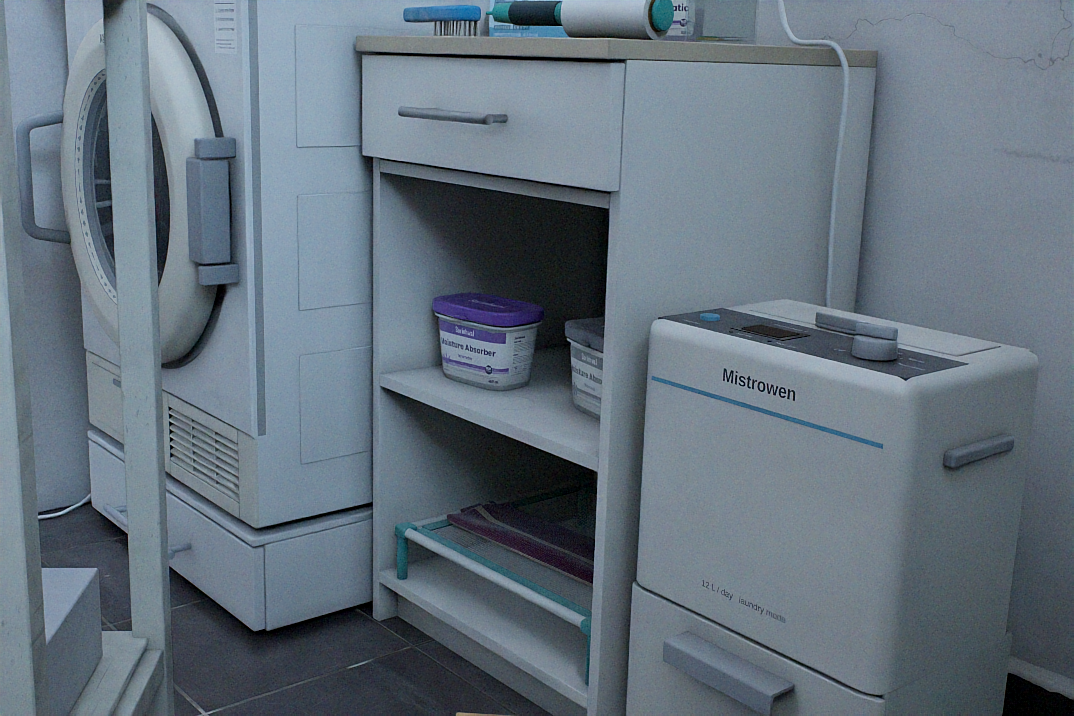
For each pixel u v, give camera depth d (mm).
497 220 1760
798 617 1169
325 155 1610
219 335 1662
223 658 1647
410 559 1782
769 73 1384
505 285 1793
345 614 1787
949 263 1476
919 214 1499
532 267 1818
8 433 889
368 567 1785
